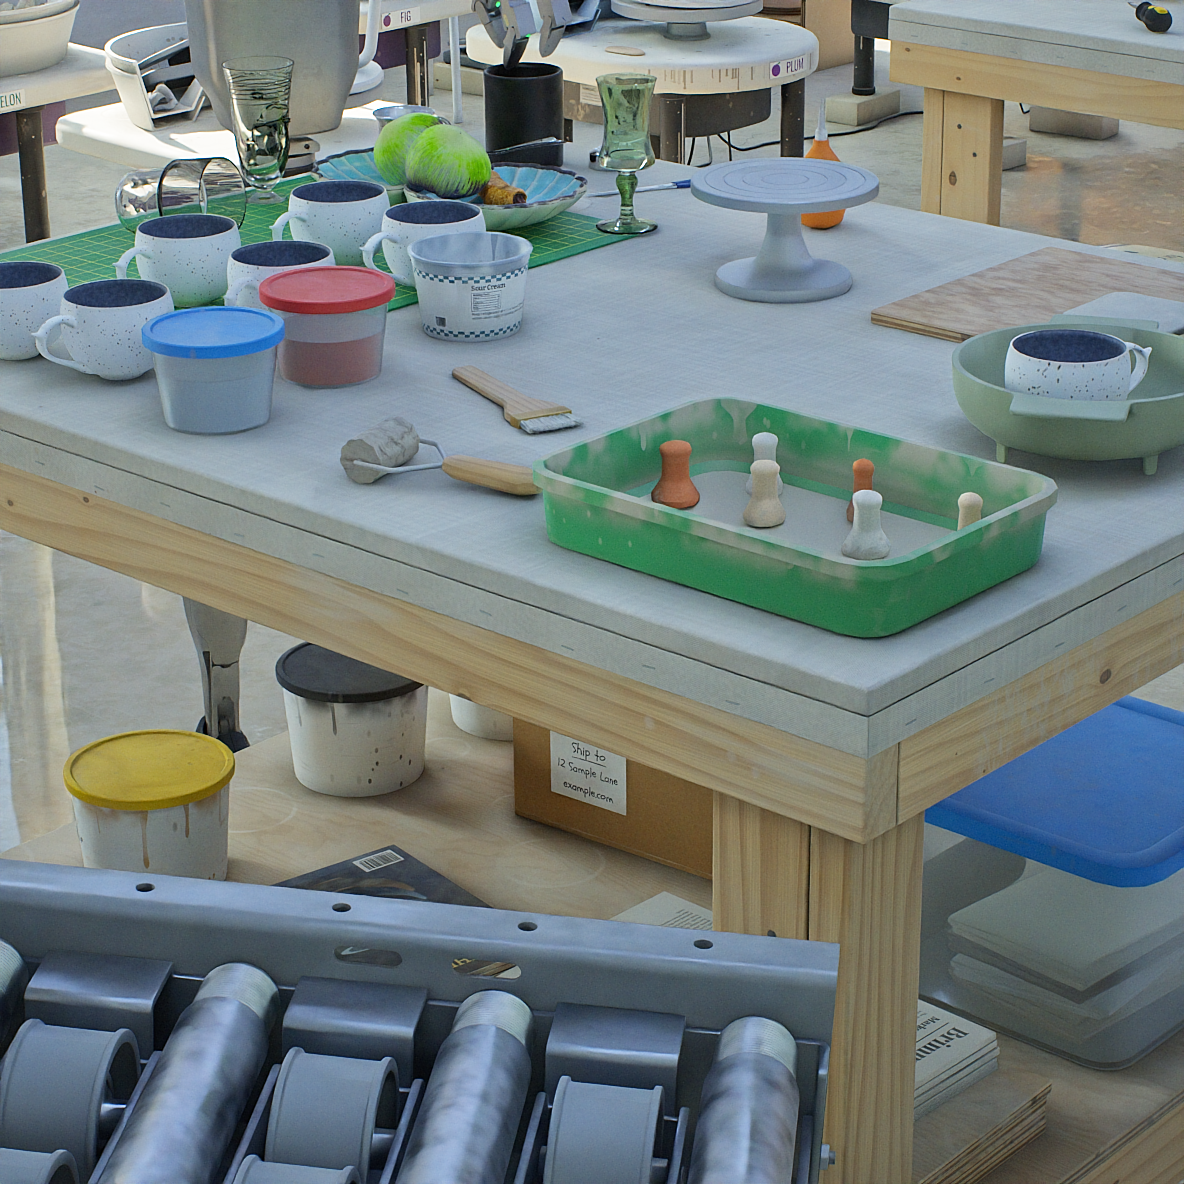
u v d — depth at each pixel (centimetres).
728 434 235.8
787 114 637.0
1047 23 439.7
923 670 200.9
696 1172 164.4
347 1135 168.2
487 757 332.7
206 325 248.3
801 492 231.0
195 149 534.4
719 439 235.9
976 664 206.0
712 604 210.6
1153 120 428.4
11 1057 171.0
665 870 306.5
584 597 212.4
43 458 252.1
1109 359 233.1
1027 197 665.0
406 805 321.5
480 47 633.3
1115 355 239.1
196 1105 166.5
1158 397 229.8
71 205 667.4
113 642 428.7
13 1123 169.7
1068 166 691.9
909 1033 219.3
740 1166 163.0
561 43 621.0
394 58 685.3
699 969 179.7
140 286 264.1
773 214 283.5
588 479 226.2
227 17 349.7
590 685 214.7
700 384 258.1
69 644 428.2
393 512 228.9
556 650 215.8
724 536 208.2
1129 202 660.1
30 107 599.4
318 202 287.7
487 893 302.1
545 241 302.0
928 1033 257.9
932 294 279.3
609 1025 178.8
